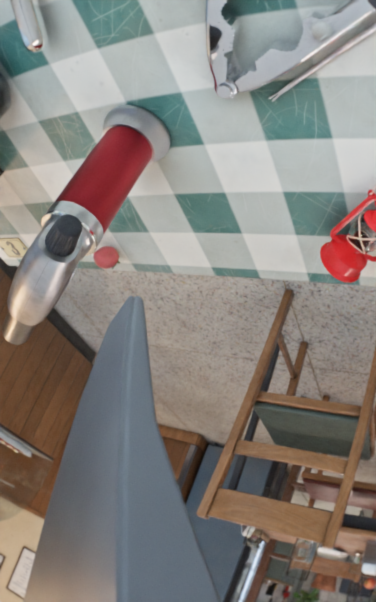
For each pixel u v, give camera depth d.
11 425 2.337
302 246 0.377
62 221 0.231
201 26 0.245
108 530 0.067
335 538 1.097
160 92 0.297
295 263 0.398
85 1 0.249
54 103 0.333
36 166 0.405
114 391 0.085
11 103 0.346
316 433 1.550
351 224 0.338
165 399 3.273
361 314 1.711
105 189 0.287
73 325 2.755
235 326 2.105
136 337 0.091
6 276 2.262
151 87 0.296
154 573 0.062
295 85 0.260
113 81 0.300
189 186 0.365
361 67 0.233
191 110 0.302
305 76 0.248
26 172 0.417
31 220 0.484
